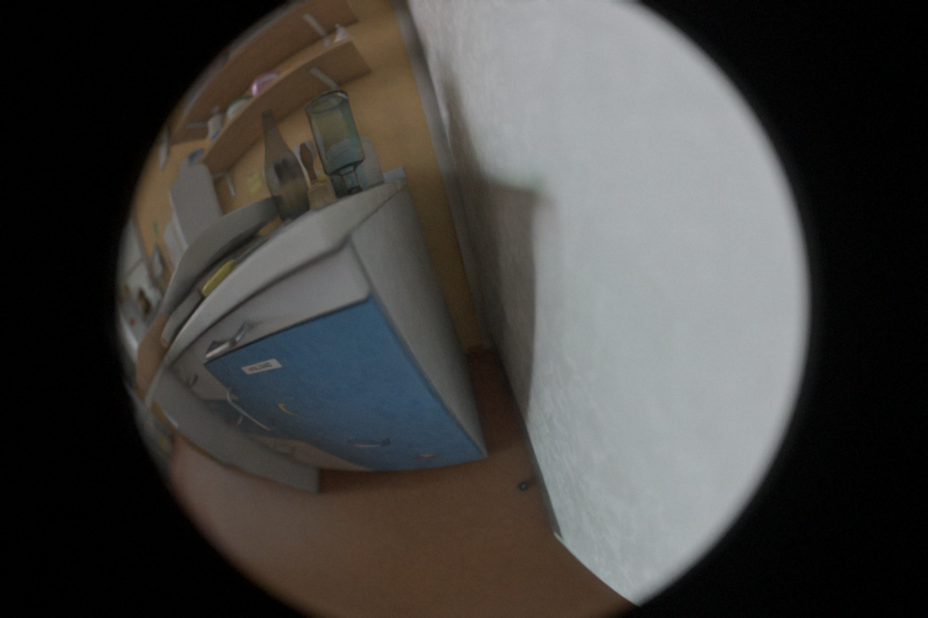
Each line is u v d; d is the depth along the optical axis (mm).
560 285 170
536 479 553
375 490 596
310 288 142
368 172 377
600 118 57
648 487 61
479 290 865
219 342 147
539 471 473
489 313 805
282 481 415
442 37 142
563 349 196
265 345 167
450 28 105
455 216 666
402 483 623
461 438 404
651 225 60
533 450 514
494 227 340
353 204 144
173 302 138
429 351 309
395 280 235
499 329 644
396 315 207
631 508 70
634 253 76
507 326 491
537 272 216
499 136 176
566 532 234
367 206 178
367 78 329
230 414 281
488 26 63
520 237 234
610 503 103
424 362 261
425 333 319
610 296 105
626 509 76
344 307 166
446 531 445
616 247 88
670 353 62
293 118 332
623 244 82
